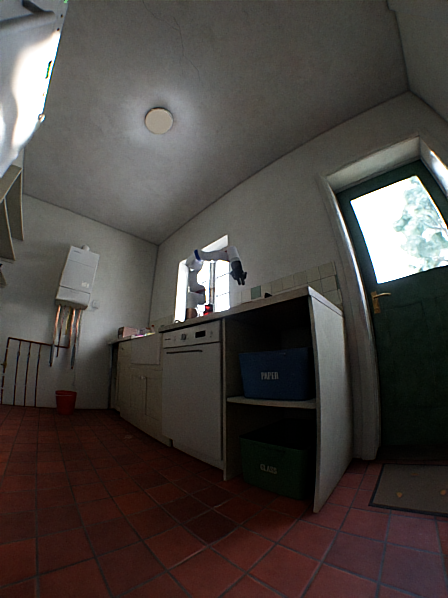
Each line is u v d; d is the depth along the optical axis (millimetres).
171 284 2820
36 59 255
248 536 443
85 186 2081
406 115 974
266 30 775
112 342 2358
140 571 283
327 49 836
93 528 399
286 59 957
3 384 1463
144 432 1560
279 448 740
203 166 2016
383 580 205
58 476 636
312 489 673
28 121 410
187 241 2789
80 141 1507
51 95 1004
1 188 950
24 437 908
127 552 337
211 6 641
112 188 2190
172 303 2684
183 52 922
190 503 634
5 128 317
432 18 352
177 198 2470
